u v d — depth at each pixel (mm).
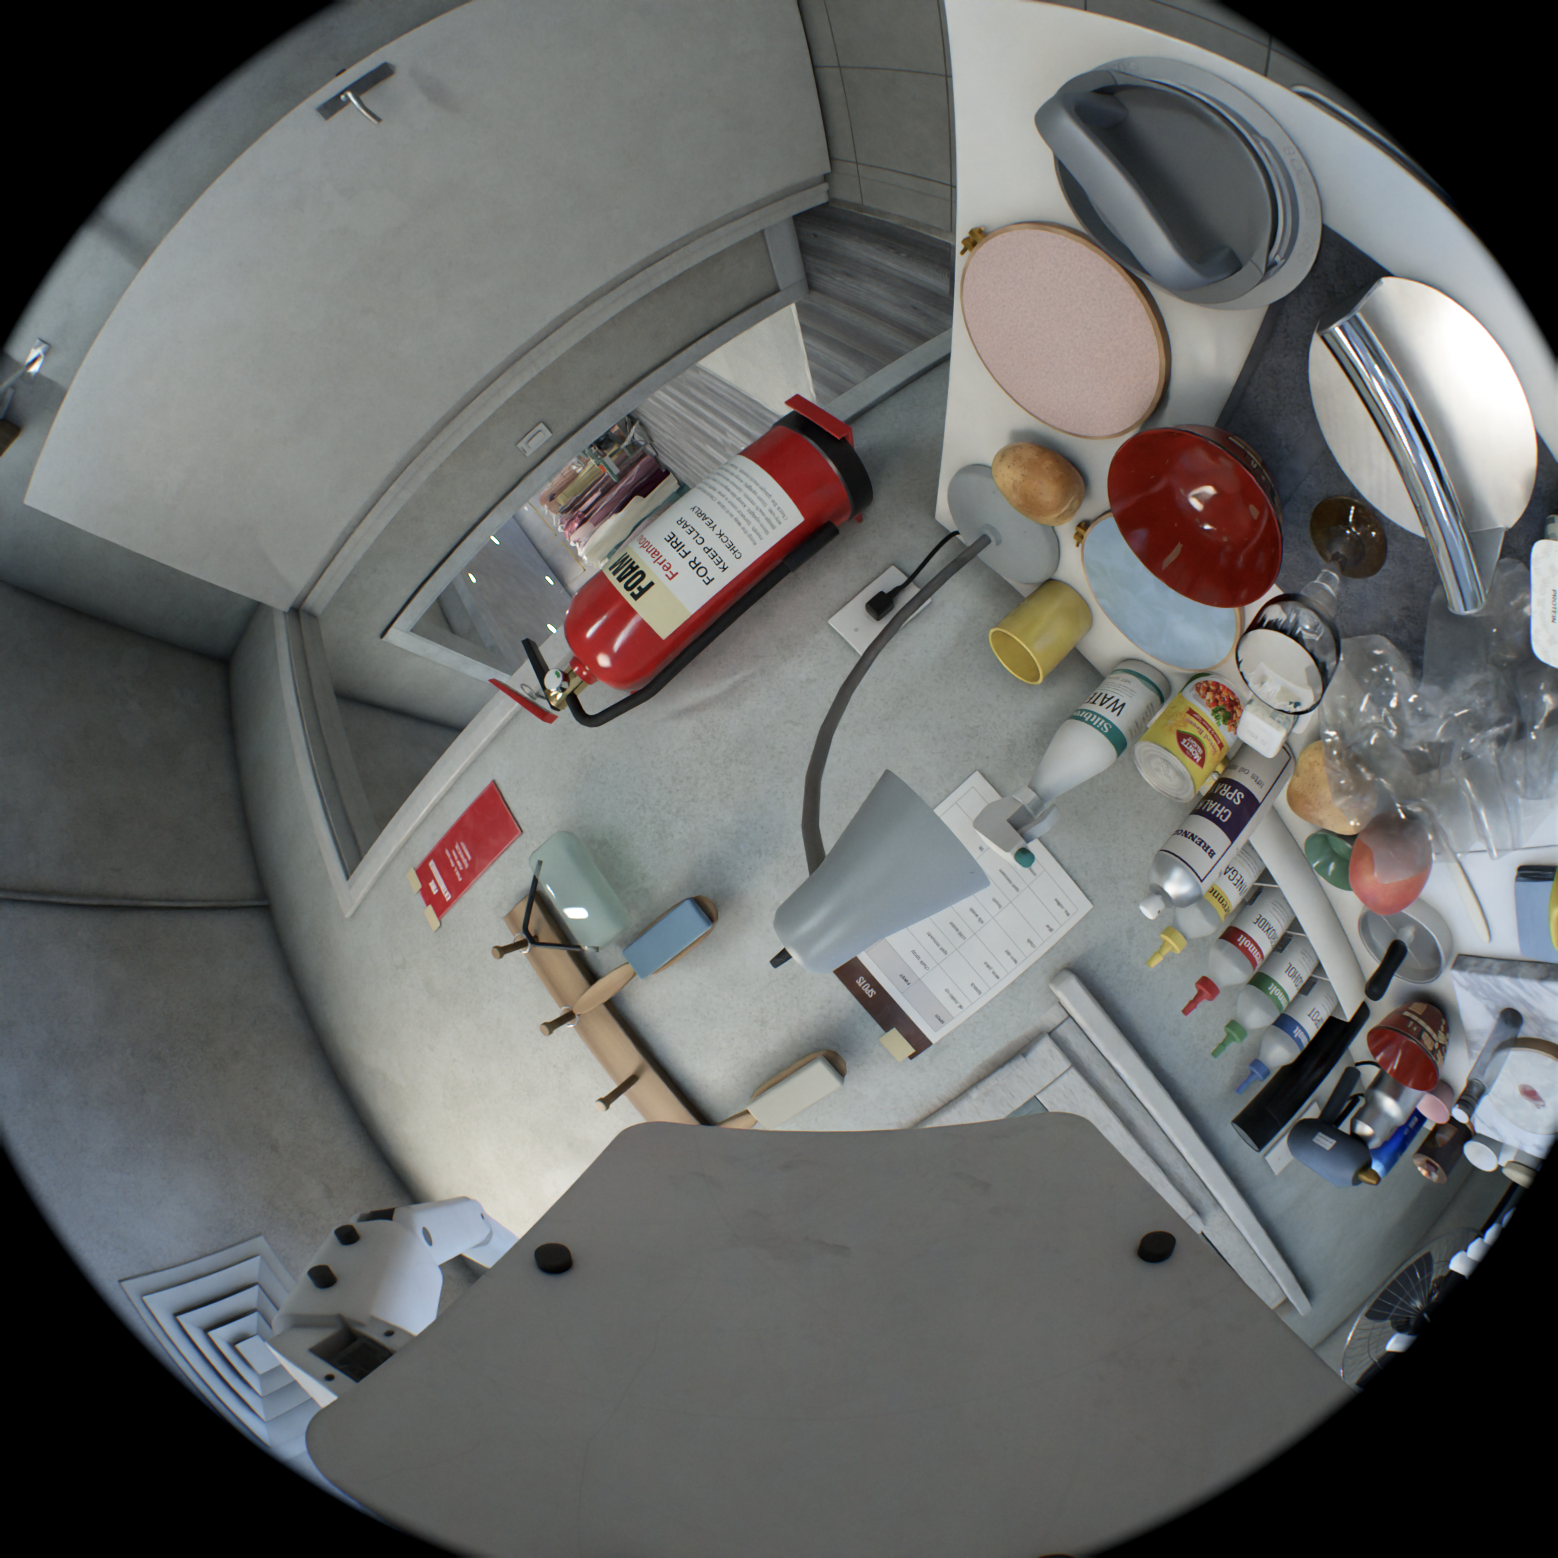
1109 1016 474
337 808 812
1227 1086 409
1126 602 396
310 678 935
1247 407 168
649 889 616
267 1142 440
